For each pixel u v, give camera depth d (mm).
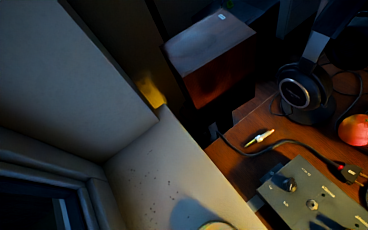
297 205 319
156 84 801
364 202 332
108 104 350
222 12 607
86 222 322
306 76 283
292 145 409
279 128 434
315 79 279
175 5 1525
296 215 313
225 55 534
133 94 368
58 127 325
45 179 299
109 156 449
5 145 256
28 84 258
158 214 362
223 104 719
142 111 412
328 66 471
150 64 718
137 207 380
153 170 408
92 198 358
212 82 595
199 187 364
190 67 534
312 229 299
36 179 289
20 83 253
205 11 1496
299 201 320
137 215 373
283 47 1628
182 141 421
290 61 1543
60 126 326
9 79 244
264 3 1368
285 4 1426
